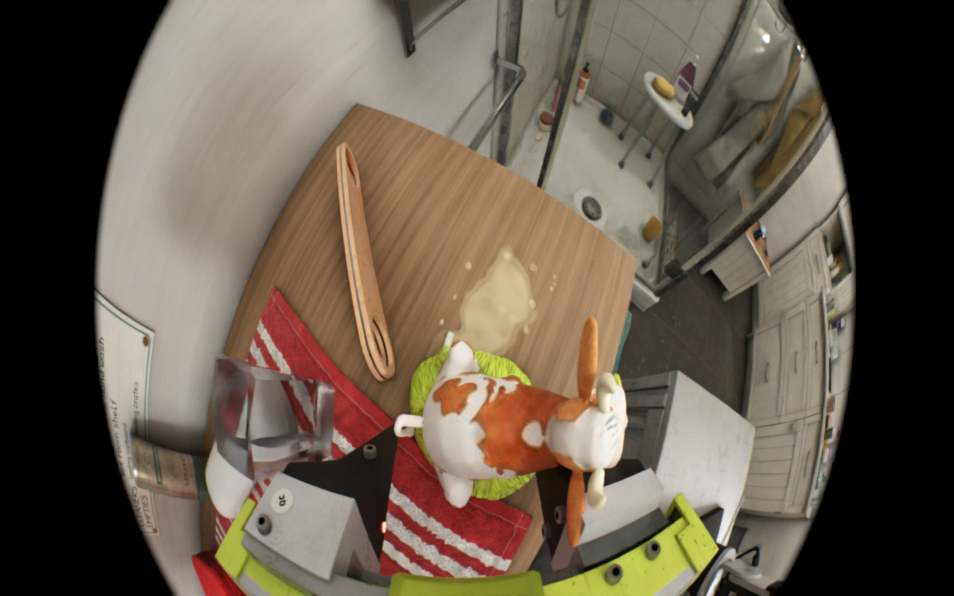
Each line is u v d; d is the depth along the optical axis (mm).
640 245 1011
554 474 86
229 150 125
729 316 999
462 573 132
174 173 68
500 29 472
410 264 197
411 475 153
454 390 110
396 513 145
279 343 175
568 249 200
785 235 570
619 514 57
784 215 526
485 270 195
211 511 114
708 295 1038
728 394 873
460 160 223
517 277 193
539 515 148
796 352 385
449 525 143
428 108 413
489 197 212
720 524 147
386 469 99
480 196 212
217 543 98
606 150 1160
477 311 186
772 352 630
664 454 206
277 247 205
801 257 421
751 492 443
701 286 1053
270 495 51
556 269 195
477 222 206
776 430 415
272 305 184
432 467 155
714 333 977
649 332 996
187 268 109
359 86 250
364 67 240
